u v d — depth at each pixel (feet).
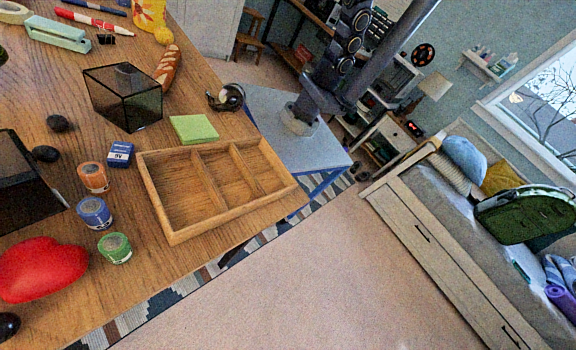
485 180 5.713
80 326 0.610
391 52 1.604
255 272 3.302
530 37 4.786
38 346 0.547
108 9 1.648
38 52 1.118
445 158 5.200
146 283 0.756
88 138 0.973
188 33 5.625
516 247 4.884
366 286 4.184
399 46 1.570
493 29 5.197
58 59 1.156
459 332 4.646
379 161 6.960
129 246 0.722
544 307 3.794
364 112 7.360
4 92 0.903
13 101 0.900
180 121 1.287
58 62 1.144
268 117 2.313
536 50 4.781
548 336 3.852
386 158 6.846
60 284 0.582
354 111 2.025
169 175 1.043
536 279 4.280
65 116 0.980
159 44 1.745
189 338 2.428
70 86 1.090
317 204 4.951
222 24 6.007
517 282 4.005
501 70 5.038
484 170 4.828
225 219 0.999
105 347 2.046
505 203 4.111
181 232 0.810
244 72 7.333
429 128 6.977
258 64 8.360
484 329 4.612
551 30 4.521
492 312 4.383
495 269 4.221
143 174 0.885
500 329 4.370
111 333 2.128
